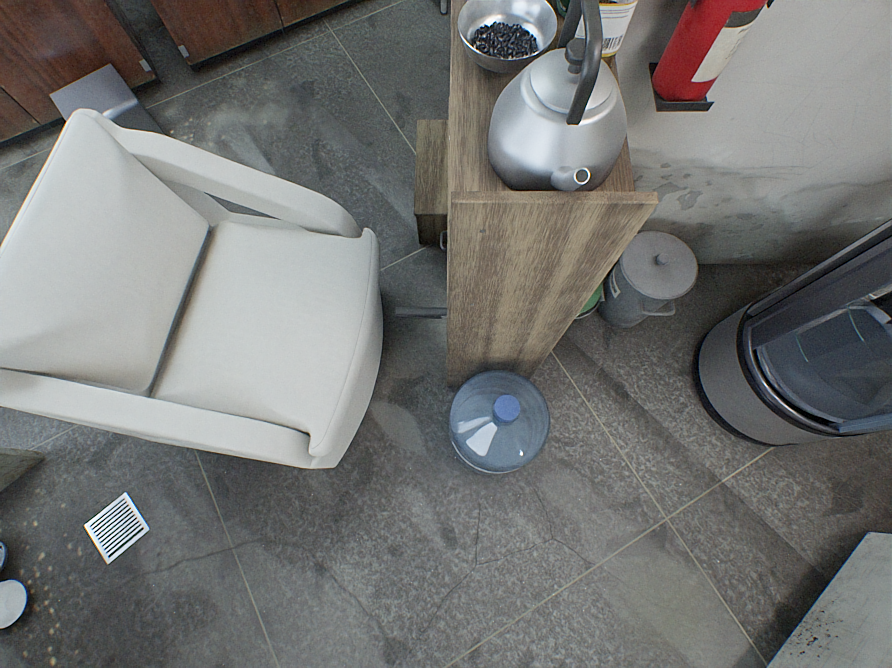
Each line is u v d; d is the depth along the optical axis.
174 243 1.134
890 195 1.354
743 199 1.384
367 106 2.043
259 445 1.058
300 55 2.149
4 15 1.603
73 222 0.948
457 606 1.403
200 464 1.554
